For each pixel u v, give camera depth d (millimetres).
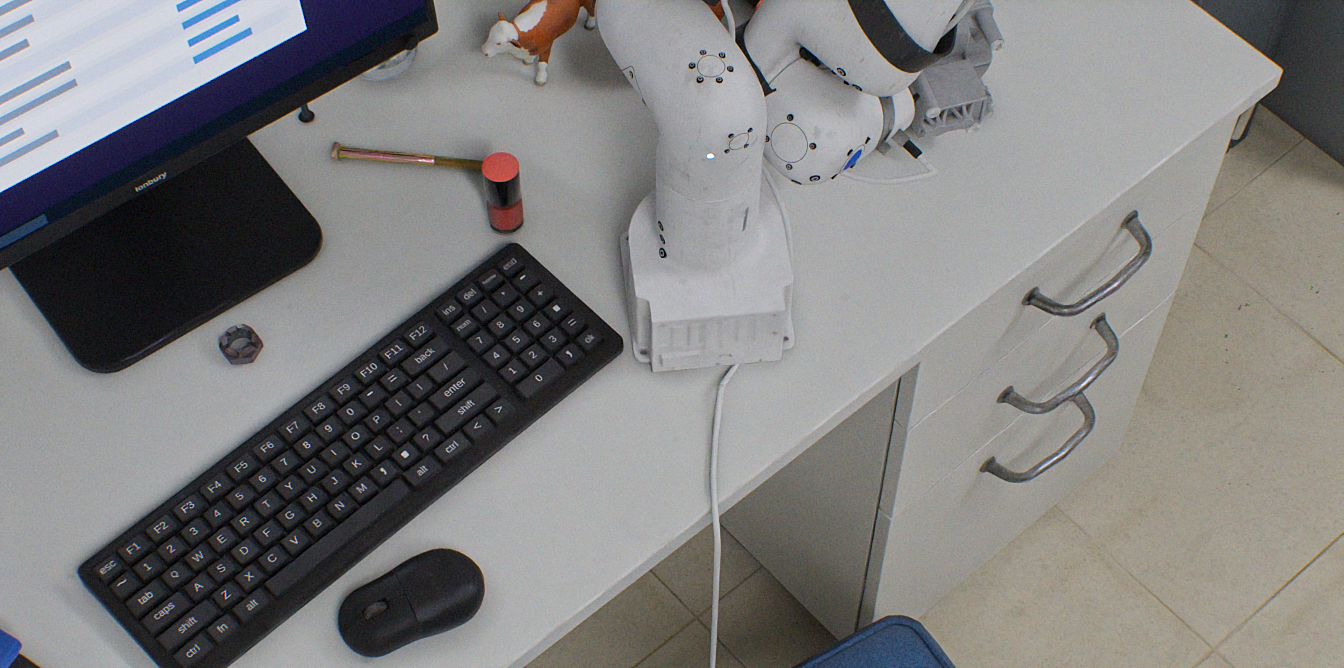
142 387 1716
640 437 1692
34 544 1640
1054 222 1806
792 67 1639
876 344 1740
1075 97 1880
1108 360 2056
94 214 1665
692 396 1713
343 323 1750
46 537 1643
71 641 1596
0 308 1757
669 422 1699
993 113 1857
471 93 1881
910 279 1774
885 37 1557
